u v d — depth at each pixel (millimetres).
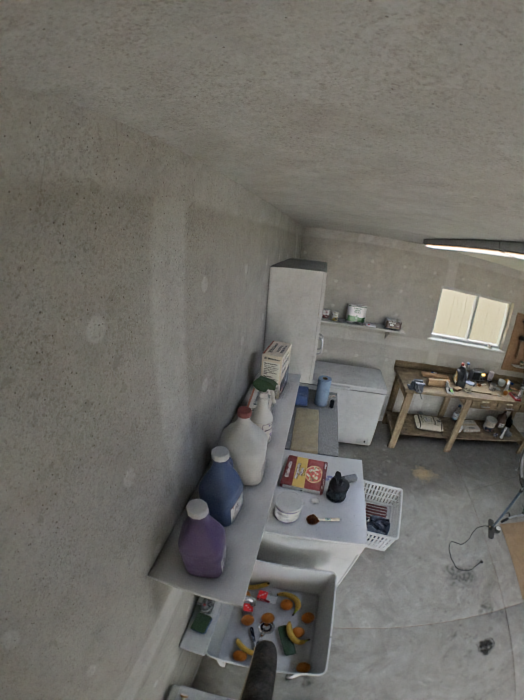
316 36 127
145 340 501
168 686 526
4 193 168
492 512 2148
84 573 311
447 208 712
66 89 161
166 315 566
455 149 290
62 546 277
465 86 139
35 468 254
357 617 1379
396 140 325
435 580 1576
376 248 3097
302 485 1548
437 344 3336
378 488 2682
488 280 2896
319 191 866
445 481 2702
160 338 555
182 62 167
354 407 3150
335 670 971
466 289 3011
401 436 3542
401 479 2792
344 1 79
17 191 183
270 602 1152
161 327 553
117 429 436
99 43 106
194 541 501
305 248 3264
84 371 348
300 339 1697
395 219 1273
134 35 110
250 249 1124
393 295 3250
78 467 337
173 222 520
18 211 194
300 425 2241
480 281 2929
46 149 197
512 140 193
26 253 221
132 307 445
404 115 240
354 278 3277
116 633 348
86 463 355
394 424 3433
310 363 1739
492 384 3032
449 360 3371
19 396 236
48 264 257
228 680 891
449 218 870
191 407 762
